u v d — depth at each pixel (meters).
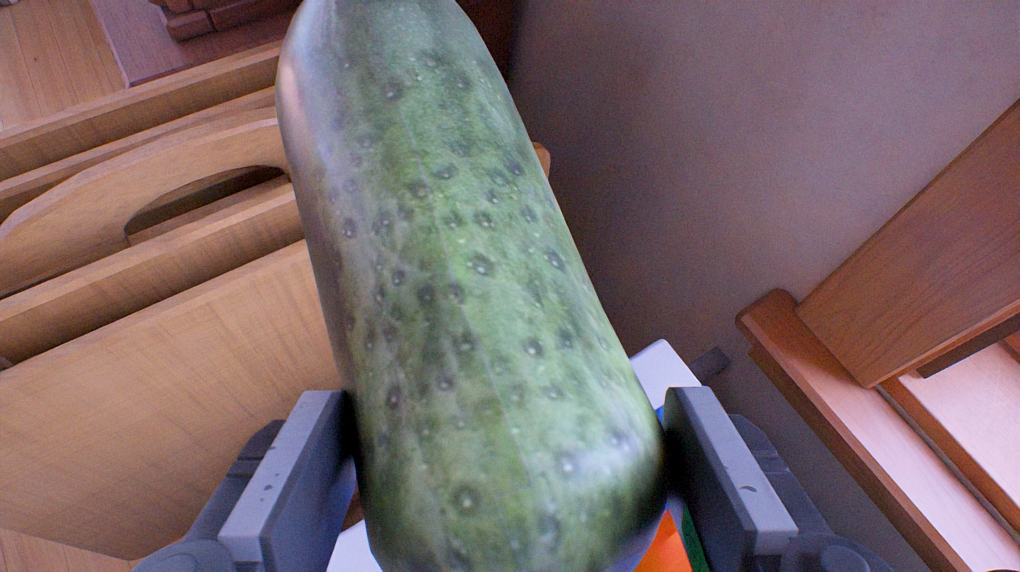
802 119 0.455
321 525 0.091
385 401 0.093
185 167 0.403
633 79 0.608
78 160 0.416
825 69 0.419
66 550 0.929
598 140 0.714
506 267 0.097
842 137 0.432
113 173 0.379
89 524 0.493
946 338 0.411
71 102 1.400
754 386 0.660
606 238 0.803
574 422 0.086
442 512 0.081
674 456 0.102
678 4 0.511
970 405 0.476
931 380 0.485
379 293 0.098
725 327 0.659
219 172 0.423
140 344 0.367
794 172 0.484
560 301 0.099
